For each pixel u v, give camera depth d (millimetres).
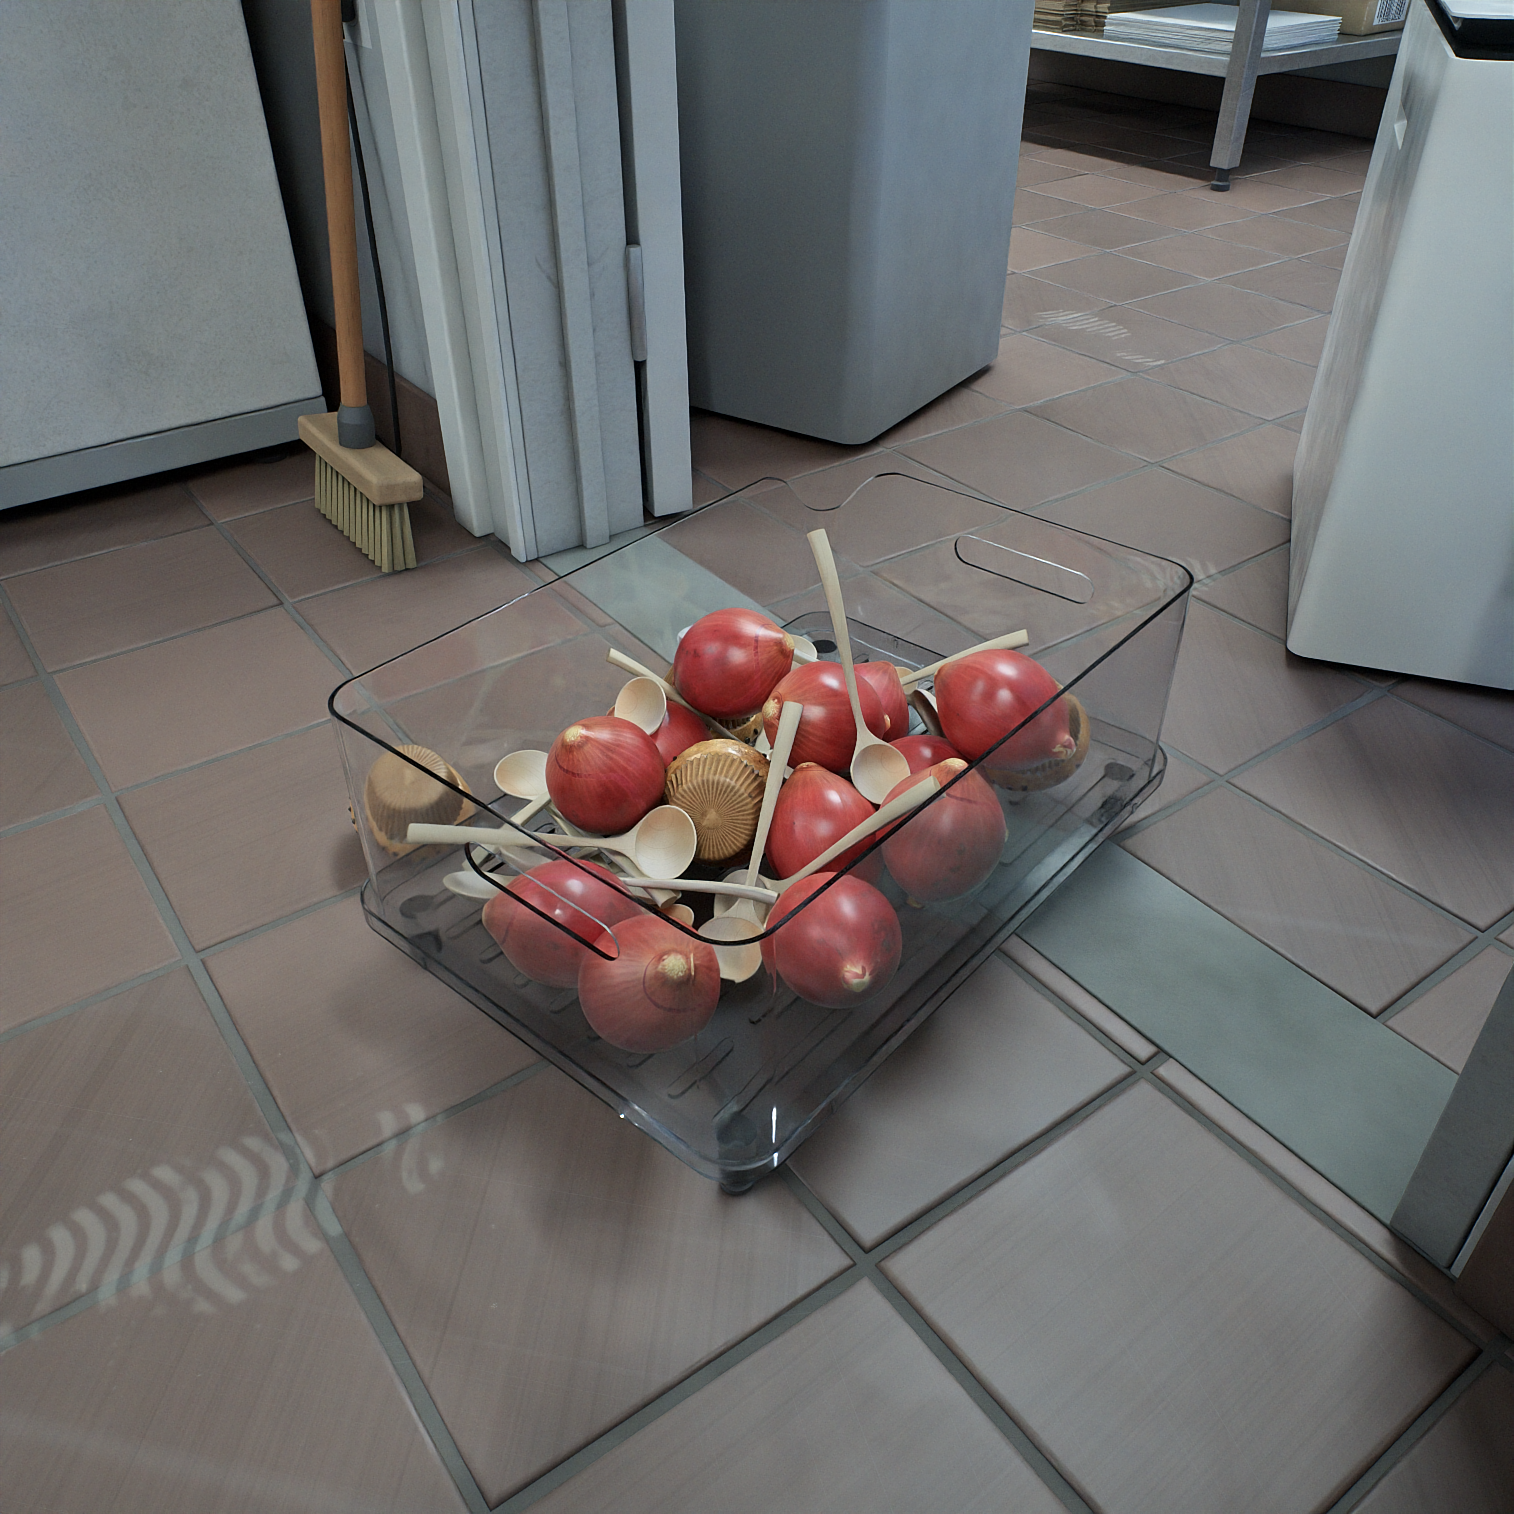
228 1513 543
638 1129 701
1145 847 891
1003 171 1491
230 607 1168
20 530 1299
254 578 1213
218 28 1179
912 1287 624
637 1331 607
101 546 1269
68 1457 562
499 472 1215
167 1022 766
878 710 781
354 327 1164
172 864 881
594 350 1169
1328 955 805
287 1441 567
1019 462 1422
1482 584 986
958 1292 622
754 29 1247
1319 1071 730
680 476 1282
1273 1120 702
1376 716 1018
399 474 1171
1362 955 804
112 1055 745
